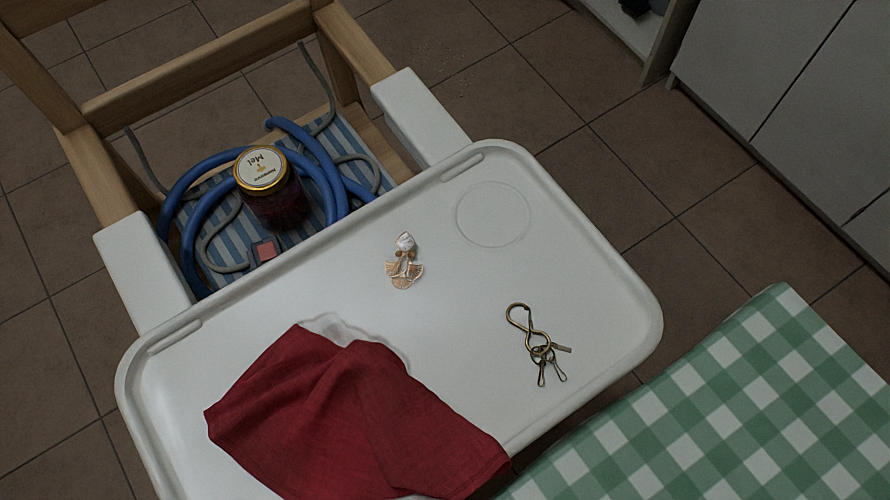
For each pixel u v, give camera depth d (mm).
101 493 1249
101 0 639
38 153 1597
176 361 587
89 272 1453
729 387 562
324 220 835
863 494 522
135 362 580
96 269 1456
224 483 540
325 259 627
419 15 1762
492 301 604
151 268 621
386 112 703
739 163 1531
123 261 625
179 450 553
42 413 1319
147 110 759
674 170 1528
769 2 1213
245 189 734
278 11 769
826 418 548
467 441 529
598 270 614
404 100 700
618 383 1313
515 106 1621
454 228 637
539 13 1753
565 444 545
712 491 526
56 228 1505
